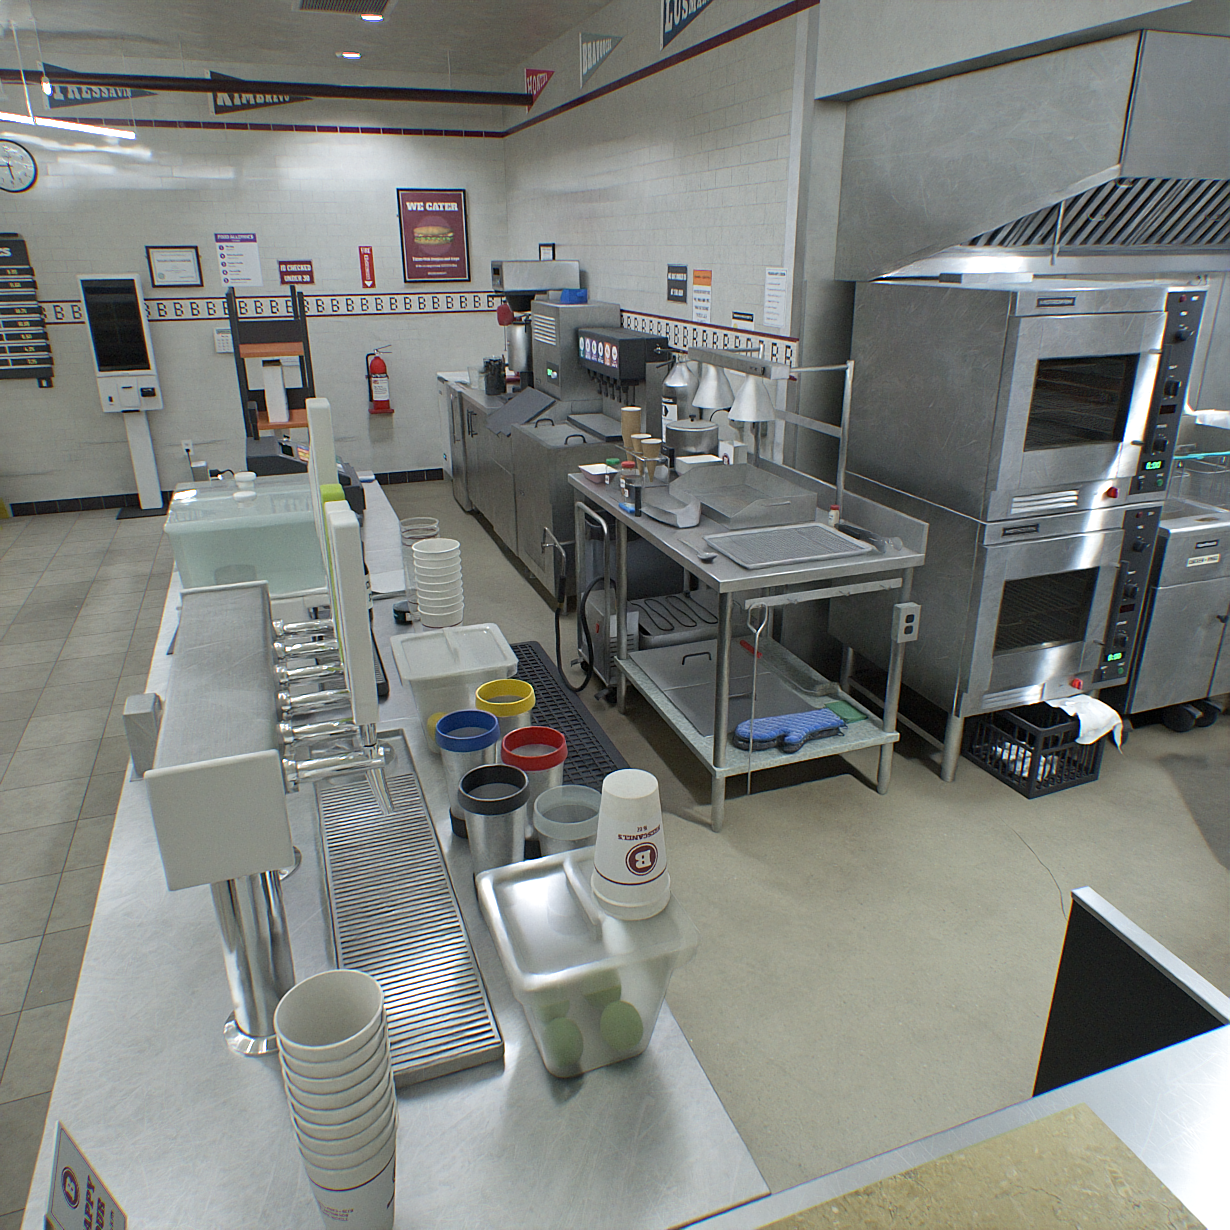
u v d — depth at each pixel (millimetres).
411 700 2011
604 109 5133
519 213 6974
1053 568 3107
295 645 1330
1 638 4715
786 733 3141
